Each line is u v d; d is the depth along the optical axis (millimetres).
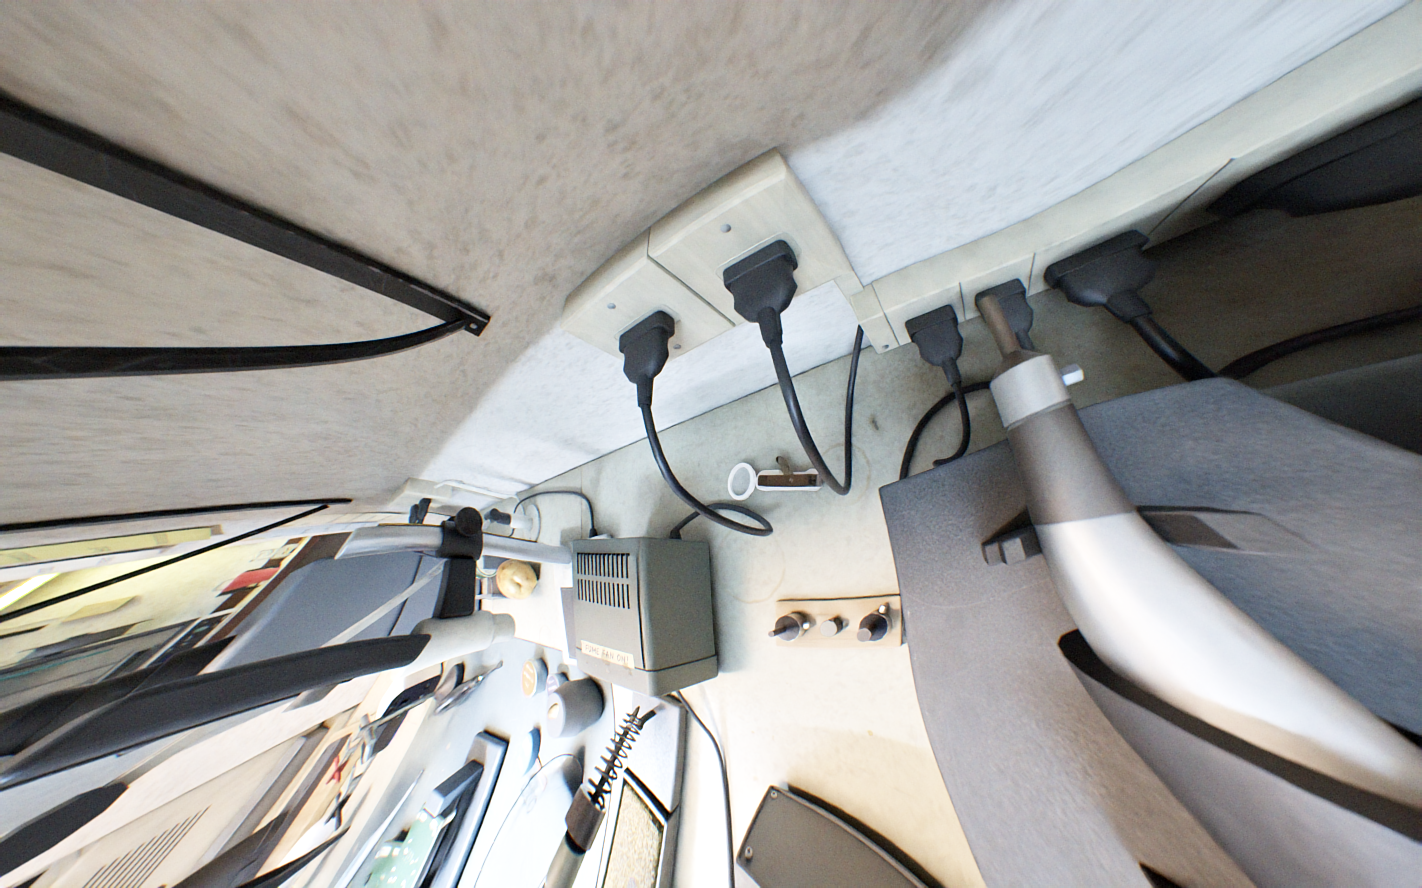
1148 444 110
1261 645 64
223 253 175
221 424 320
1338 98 155
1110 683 71
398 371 264
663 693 238
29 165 155
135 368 129
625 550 291
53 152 143
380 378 269
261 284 188
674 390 374
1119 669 72
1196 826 95
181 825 1383
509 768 439
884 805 207
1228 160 160
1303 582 95
